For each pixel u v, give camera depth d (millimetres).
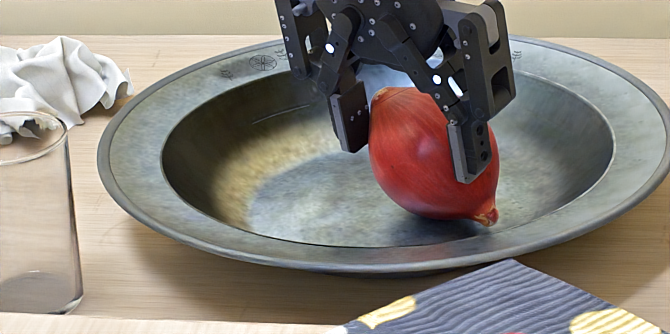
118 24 1231
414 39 792
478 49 765
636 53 1111
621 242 855
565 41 1139
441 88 796
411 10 782
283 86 988
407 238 860
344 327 275
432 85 793
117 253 873
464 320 275
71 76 1047
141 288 835
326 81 853
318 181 931
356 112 870
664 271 822
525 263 839
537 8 1174
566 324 272
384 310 280
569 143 918
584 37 1178
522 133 952
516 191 905
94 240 889
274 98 983
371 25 807
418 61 791
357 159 962
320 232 873
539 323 273
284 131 975
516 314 276
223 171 928
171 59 1145
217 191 908
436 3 776
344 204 901
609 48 1122
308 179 936
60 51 1025
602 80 941
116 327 290
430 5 775
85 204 932
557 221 782
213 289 830
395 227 871
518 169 929
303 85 993
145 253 871
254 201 918
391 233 866
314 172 946
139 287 836
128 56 1156
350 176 938
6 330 291
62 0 1229
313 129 982
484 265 839
